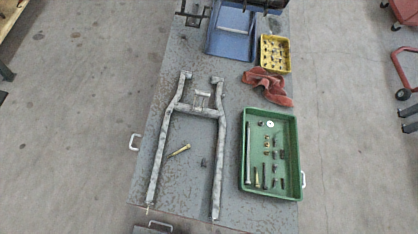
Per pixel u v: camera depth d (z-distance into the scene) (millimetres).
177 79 999
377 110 1594
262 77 959
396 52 1782
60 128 1473
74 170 1363
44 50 1735
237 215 774
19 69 1656
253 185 814
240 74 1019
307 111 1576
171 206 780
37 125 1477
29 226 1232
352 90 1659
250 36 1108
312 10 2001
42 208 1271
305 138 1491
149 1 1992
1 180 1328
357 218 1294
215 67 1032
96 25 1856
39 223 1239
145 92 1604
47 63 1685
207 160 851
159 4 1979
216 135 894
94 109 1537
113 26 1857
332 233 1258
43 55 1715
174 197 792
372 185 1375
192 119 920
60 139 1442
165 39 1814
